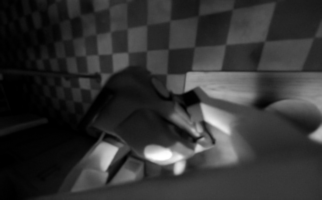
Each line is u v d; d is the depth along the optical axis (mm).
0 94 2885
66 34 1514
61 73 1020
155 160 61
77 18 1367
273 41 734
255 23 748
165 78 1095
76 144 1526
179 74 1031
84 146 1489
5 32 2204
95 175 57
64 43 1574
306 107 214
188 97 53
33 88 2296
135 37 1119
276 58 747
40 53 1881
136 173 1279
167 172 1376
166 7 941
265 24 730
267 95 261
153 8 985
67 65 1665
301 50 694
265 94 262
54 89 1976
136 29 1095
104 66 1377
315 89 228
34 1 1619
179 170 416
